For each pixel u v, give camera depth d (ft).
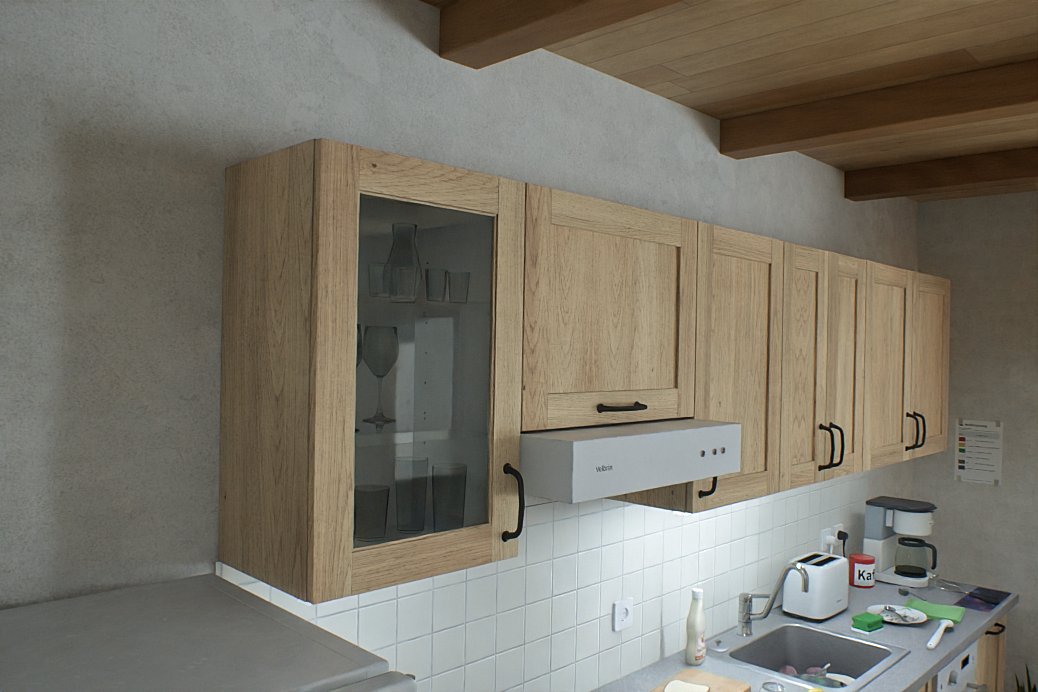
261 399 4.418
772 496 9.627
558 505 6.915
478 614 6.275
